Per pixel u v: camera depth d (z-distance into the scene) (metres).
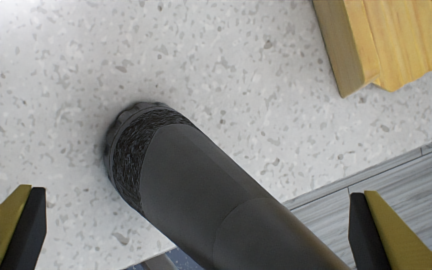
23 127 0.429
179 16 0.441
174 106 0.448
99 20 0.430
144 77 0.441
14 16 0.419
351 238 0.144
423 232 1.595
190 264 1.473
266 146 0.466
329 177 0.480
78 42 0.429
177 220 0.351
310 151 0.474
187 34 0.444
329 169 0.479
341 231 1.548
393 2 0.464
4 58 0.421
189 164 0.362
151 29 0.438
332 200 1.533
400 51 0.471
